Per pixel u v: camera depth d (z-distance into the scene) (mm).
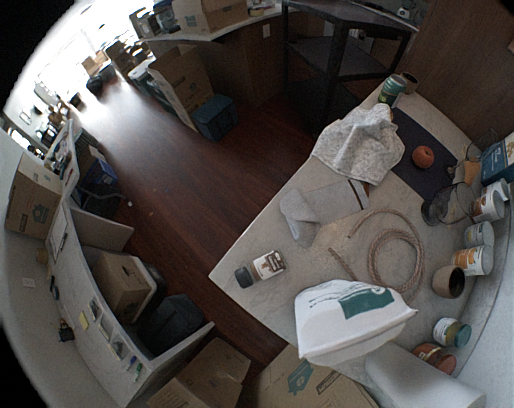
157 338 871
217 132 1414
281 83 1596
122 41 2414
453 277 333
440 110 514
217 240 1297
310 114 1353
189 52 836
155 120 1622
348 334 158
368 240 387
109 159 1512
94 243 922
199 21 596
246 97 1512
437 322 323
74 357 292
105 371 352
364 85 1752
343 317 172
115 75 2203
